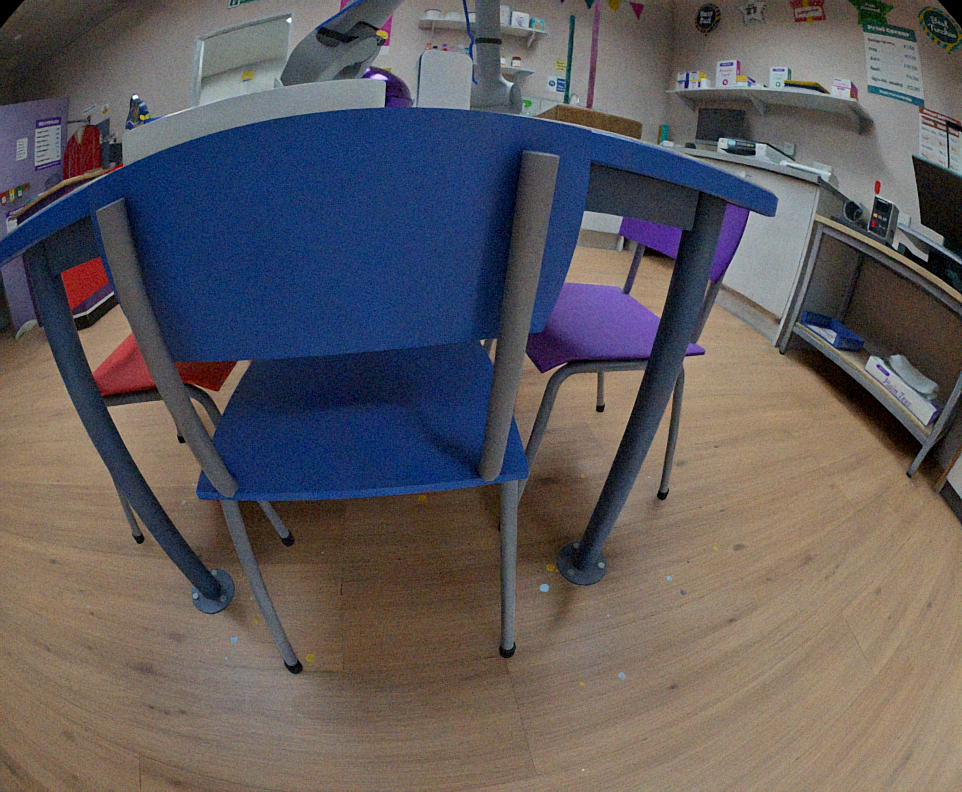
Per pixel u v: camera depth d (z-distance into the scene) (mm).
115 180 107
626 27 1966
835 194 1058
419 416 377
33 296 1061
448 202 168
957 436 746
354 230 167
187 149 110
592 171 247
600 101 2442
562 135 156
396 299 204
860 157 1001
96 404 264
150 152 153
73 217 127
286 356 216
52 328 193
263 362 434
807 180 1076
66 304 204
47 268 166
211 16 1247
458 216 176
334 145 132
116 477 306
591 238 2728
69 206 121
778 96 1275
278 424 349
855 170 1077
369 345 224
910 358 1040
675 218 279
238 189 134
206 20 1255
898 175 797
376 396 403
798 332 1366
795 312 1364
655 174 207
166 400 189
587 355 496
